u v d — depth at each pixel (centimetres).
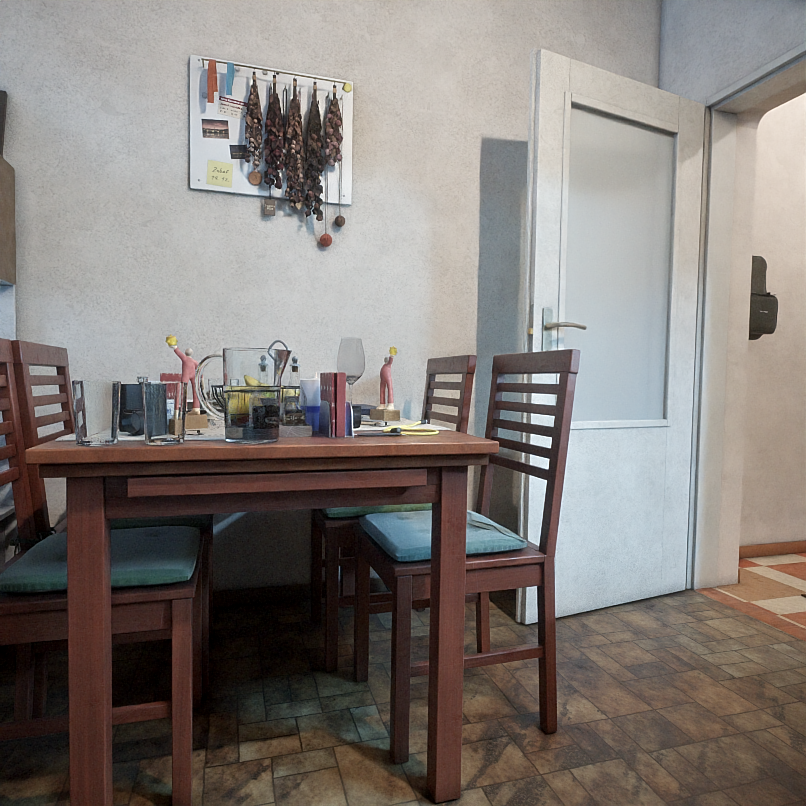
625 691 157.1
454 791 114.8
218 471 96.6
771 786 120.8
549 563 134.9
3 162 174.8
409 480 106.4
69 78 189.0
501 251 236.5
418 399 229.3
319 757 127.7
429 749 117.1
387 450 102.6
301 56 209.8
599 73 200.0
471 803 114.6
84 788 95.1
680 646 184.6
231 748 130.3
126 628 107.2
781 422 284.3
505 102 233.7
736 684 161.8
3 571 117.4
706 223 229.9
